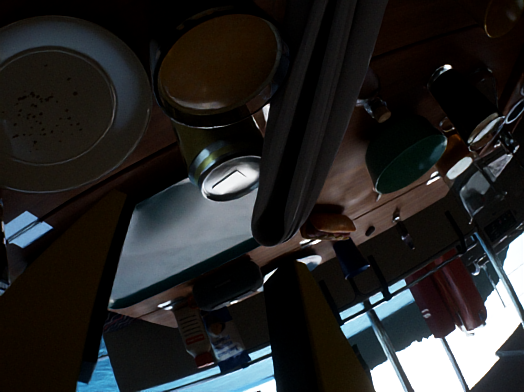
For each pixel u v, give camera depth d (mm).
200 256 623
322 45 195
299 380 51
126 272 558
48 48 202
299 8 195
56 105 247
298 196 175
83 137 291
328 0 183
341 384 50
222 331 886
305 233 657
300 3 195
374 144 488
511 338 2891
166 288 653
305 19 196
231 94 196
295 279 67
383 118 293
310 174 193
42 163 287
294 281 67
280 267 72
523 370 1876
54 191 311
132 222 444
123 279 576
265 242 180
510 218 2758
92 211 50
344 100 197
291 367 54
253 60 181
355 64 196
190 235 541
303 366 52
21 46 186
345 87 197
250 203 534
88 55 226
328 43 176
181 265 623
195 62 166
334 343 58
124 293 630
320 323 60
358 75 198
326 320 62
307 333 58
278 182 194
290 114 172
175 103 183
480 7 231
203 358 785
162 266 595
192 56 162
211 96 191
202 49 161
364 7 195
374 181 502
